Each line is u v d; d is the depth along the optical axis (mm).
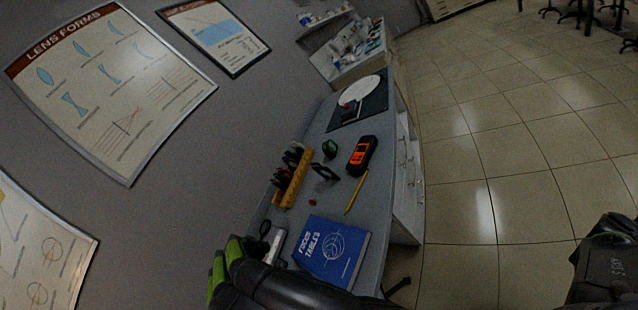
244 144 746
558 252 258
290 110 1007
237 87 746
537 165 507
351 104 704
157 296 332
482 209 685
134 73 370
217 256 93
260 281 56
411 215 592
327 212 480
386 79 717
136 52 364
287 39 1089
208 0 597
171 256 420
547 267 272
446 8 2060
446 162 1029
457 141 1038
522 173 572
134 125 384
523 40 786
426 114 1429
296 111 1046
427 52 2064
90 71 229
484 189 729
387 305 50
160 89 459
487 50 1158
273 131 887
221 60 676
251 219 690
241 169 716
